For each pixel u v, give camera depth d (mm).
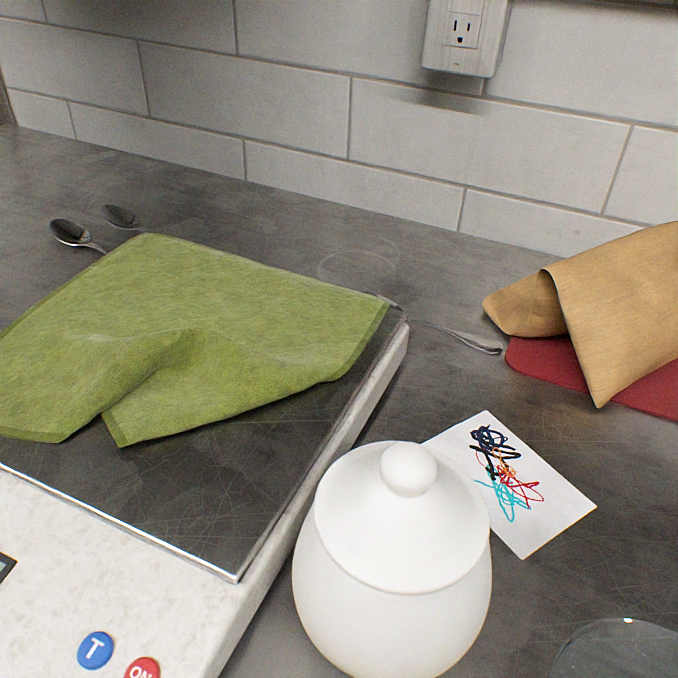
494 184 661
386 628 250
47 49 818
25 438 345
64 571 301
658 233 499
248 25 676
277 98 713
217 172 815
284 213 693
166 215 678
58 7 771
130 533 305
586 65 558
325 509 266
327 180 749
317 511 266
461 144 651
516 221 675
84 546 309
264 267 503
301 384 379
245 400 363
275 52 681
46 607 290
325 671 302
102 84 812
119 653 275
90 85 822
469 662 308
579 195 629
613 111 571
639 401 463
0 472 342
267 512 314
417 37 607
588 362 455
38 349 406
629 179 599
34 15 794
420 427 437
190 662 271
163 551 307
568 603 336
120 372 365
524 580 346
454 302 565
